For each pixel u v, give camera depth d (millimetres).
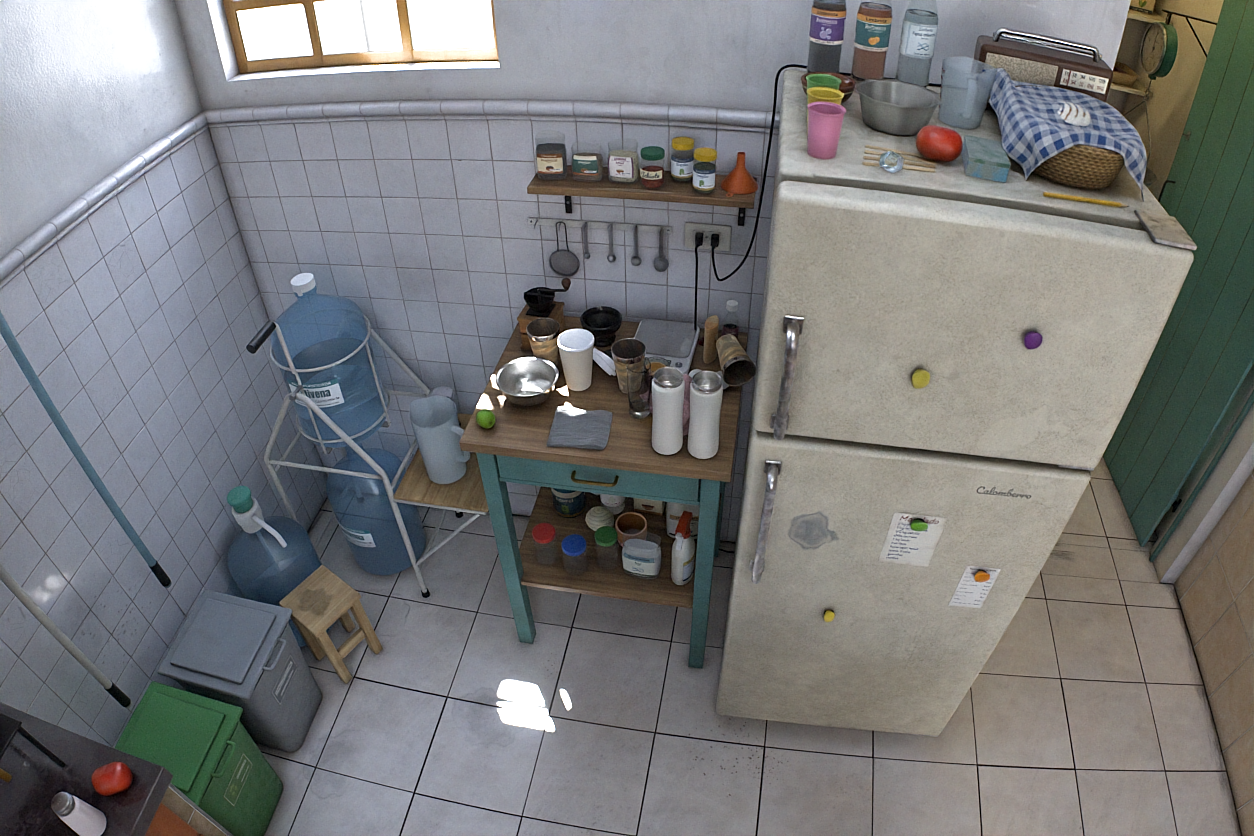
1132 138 1050
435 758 2076
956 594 1564
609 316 2027
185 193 1825
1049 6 1373
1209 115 2140
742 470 2424
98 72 1441
